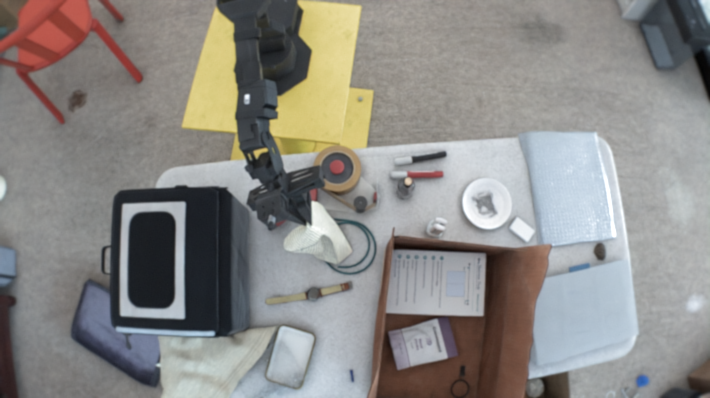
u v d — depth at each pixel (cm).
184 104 199.0
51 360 176.6
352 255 112.2
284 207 79.7
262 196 80.0
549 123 196.9
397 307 104.1
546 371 106.2
